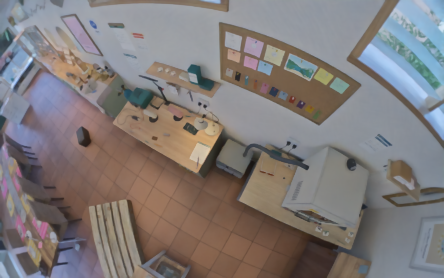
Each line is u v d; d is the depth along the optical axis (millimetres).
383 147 790
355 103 695
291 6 464
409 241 847
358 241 1610
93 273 1866
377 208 1564
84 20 984
